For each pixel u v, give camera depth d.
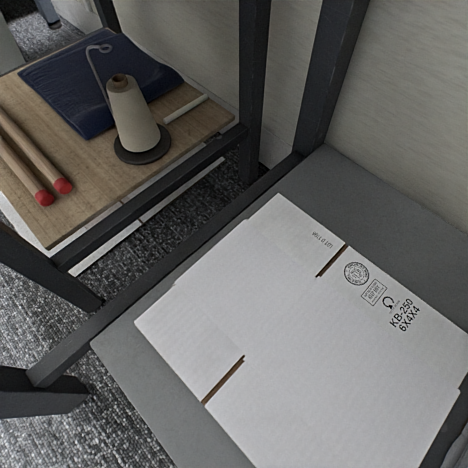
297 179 0.515
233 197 0.733
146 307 0.415
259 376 0.282
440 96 0.396
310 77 0.445
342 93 0.497
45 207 0.490
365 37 0.416
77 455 0.494
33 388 0.384
